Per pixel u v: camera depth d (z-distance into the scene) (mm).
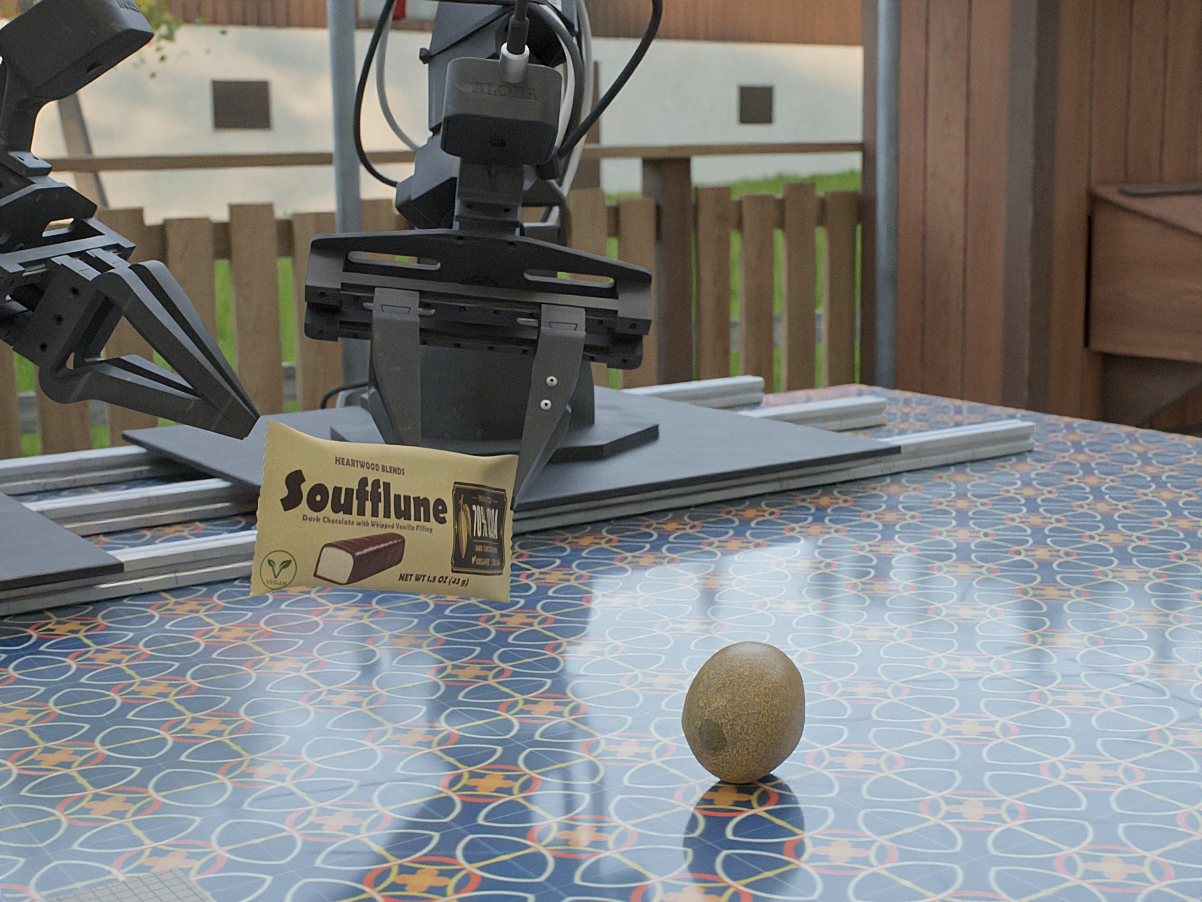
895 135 3483
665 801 592
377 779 617
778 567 910
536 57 871
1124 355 3628
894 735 653
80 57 631
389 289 748
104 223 2958
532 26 858
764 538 977
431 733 664
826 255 3882
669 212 3612
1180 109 3706
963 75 3598
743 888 522
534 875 534
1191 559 912
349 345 2881
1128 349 3562
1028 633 783
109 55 654
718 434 1163
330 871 539
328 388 3237
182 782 617
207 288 3077
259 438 1178
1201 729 653
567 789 605
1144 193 3531
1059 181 3526
